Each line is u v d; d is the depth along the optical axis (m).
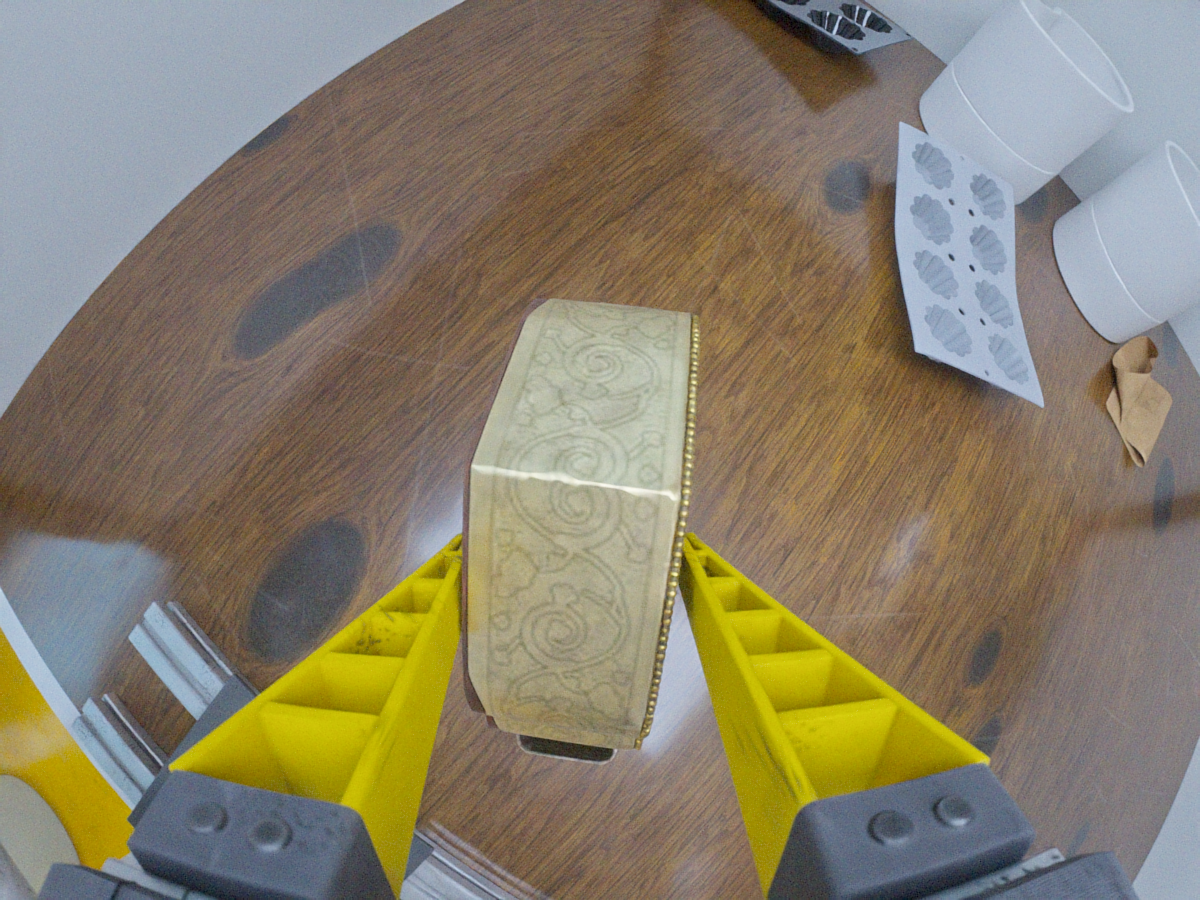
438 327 0.456
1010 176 0.561
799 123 0.574
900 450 0.502
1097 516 0.539
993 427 0.530
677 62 0.566
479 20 0.540
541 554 0.099
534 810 0.388
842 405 0.501
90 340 0.399
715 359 0.489
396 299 0.455
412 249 0.466
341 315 0.445
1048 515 0.523
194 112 0.378
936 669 0.463
